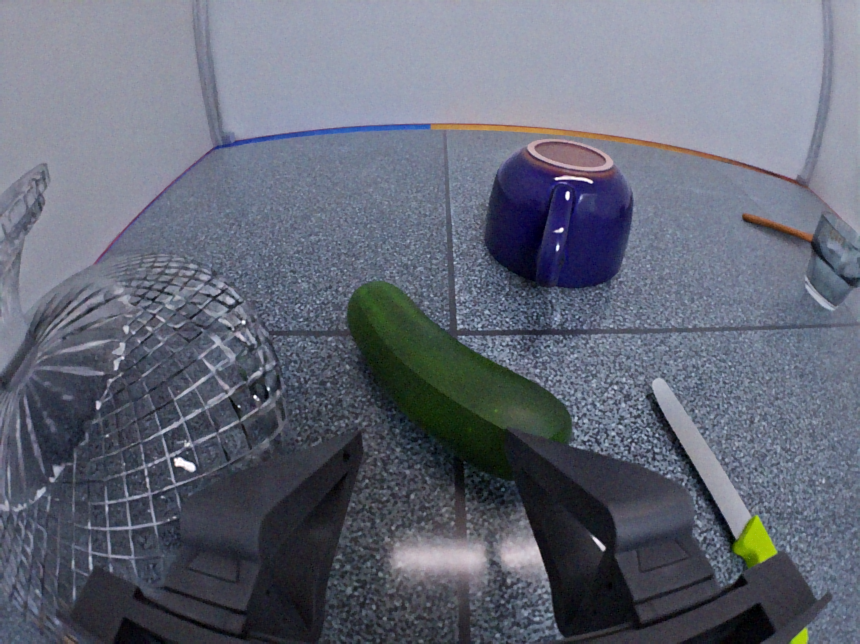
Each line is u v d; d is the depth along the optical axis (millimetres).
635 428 198
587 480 81
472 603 136
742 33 422
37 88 150
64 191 254
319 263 306
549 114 588
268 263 307
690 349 241
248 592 52
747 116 542
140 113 363
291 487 79
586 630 67
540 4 457
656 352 239
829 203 539
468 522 164
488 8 466
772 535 137
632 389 218
